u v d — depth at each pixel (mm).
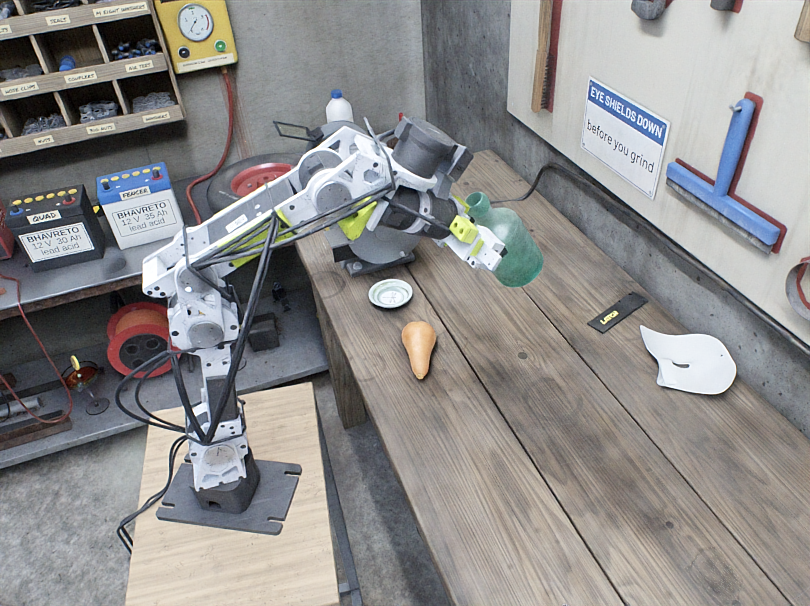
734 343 1181
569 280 1435
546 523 989
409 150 741
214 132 2187
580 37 1333
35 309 1806
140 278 1859
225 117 2169
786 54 894
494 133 1895
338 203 731
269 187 767
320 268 1540
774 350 1093
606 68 1280
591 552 957
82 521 2106
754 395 1148
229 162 2269
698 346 1223
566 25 1369
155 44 1911
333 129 1558
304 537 984
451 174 808
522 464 1074
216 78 2084
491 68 1797
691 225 1173
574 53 1369
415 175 750
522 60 1584
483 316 1365
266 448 1120
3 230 1907
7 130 1794
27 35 1669
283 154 2127
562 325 1325
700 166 1110
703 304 1232
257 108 2188
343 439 2282
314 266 1548
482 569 941
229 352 832
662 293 1343
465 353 1286
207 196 2031
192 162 2224
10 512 2154
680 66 1090
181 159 2204
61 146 2048
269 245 716
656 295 1365
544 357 1260
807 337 995
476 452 1099
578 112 1416
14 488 2228
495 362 1259
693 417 1122
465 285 1450
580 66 1362
